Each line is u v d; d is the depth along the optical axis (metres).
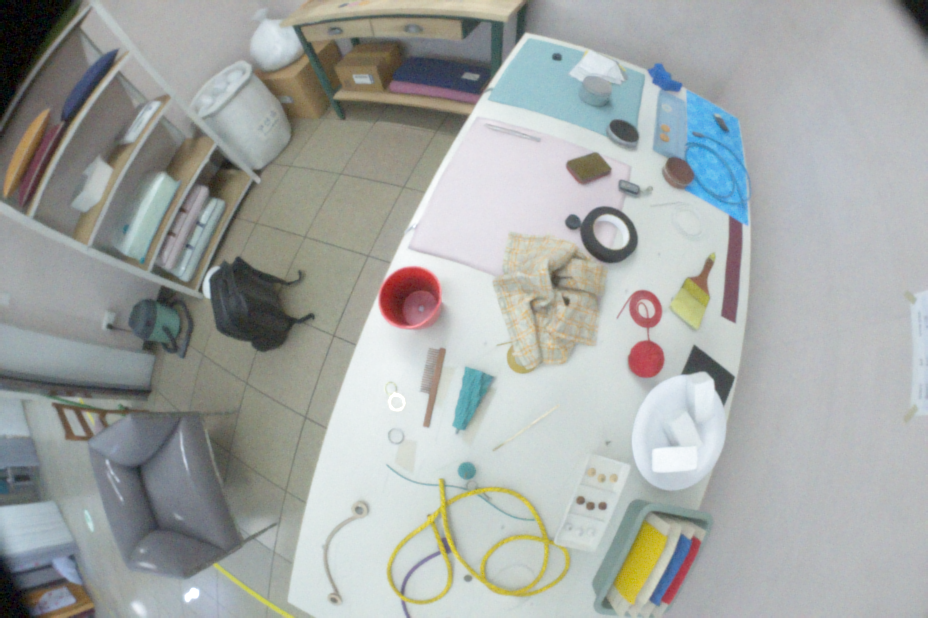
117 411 1.080
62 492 1.132
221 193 1.504
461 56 1.438
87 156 0.515
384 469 0.552
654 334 0.591
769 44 0.559
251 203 1.592
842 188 0.377
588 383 0.577
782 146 0.608
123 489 0.725
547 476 0.551
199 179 1.430
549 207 0.630
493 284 0.590
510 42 1.260
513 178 0.641
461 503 0.543
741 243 0.626
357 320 1.473
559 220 0.625
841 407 0.342
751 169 0.792
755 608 0.318
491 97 0.679
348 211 1.565
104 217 0.805
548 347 0.573
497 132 0.662
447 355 0.585
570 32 1.089
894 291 0.243
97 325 0.940
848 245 0.373
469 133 0.662
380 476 0.550
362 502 0.532
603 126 0.670
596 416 0.568
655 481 0.514
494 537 0.532
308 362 1.441
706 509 0.626
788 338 0.546
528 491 0.547
